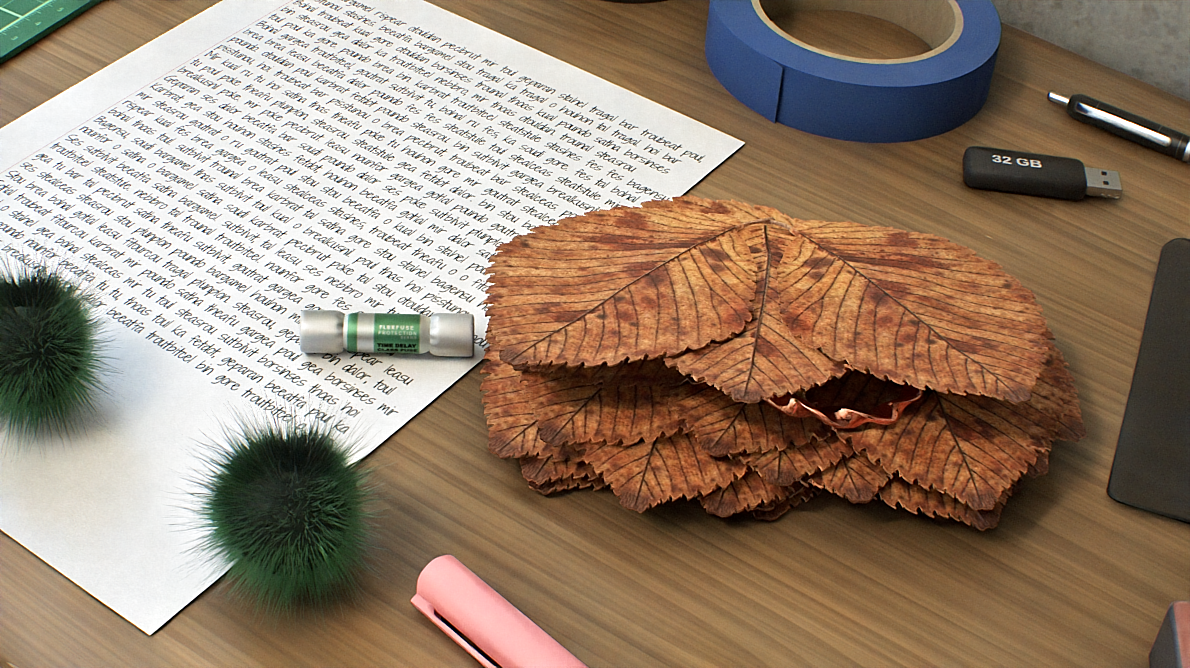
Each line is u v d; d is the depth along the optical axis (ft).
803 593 1.719
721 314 1.810
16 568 1.672
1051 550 1.779
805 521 1.788
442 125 2.231
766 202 2.165
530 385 1.809
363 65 2.318
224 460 1.654
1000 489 1.728
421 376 1.900
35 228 2.037
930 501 1.765
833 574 1.739
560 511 1.777
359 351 1.903
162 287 1.976
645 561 1.737
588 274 1.884
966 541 1.782
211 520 1.648
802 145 2.257
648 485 1.738
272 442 1.626
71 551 1.689
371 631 1.651
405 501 1.773
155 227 2.052
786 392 1.695
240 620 1.649
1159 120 2.363
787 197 2.175
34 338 1.730
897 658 1.667
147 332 1.921
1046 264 2.116
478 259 2.046
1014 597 1.731
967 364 1.748
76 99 2.228
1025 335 1.807
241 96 2.252
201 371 1.883
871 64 2.253
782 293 1.860
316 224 2.074
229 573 1.626
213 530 1.652
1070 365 1.986
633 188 2.162
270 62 2.311
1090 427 1.914
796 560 1.750
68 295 1.751
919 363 1.748
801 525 1.784
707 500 1.750
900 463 1.749
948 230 2.150
